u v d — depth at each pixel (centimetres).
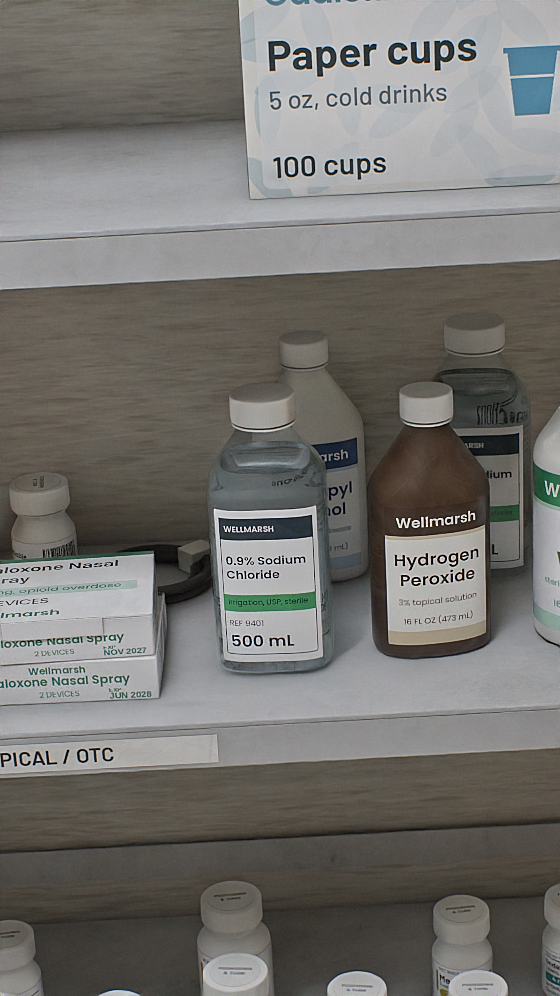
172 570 146.0
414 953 157.6
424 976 154.7
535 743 125.1
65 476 149.7
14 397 147.2
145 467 149.6
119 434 148.5
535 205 112.1
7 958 146.5
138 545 150.6
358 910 163.6
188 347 146.1
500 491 138.1
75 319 145.0
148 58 138.0
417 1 112.5
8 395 147.2
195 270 112.8
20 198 120.0
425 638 129.9
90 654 126.1
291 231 112.1
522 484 138.3
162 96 139.0
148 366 146.6
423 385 126.9
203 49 137.8
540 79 114.3
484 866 163.8
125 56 137.9
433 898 164.9
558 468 126.3
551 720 124.5
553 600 130.1
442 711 124.1
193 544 145.8
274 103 114.6
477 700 125.0
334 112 114.8
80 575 131.3
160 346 146.0
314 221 111.9
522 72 114.1
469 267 144.2
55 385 146.9
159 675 128.0
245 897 147.6
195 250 112.4
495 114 115.0
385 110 114.8
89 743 124.3
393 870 163.7
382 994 139.2
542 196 114.0
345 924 161.8
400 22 112.9
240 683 128.8
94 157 129.8
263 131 115.2
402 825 162.1
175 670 130.9
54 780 159.7
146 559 133.2
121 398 147.5
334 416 137.9
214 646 134.0
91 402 147.5
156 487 150.2
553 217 112.1
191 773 159.8
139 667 126.4
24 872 162.0
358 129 115.2
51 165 128.2
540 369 147.3
